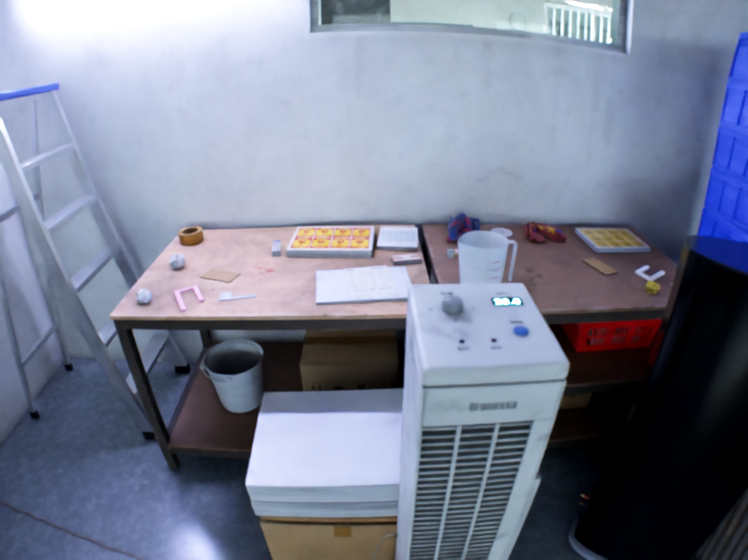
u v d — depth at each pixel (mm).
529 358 586
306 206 1971
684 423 952
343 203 1967
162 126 1787
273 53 1664
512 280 1526
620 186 1916
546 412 612
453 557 807
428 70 1703
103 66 1642
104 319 2243
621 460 1136
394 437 1256
